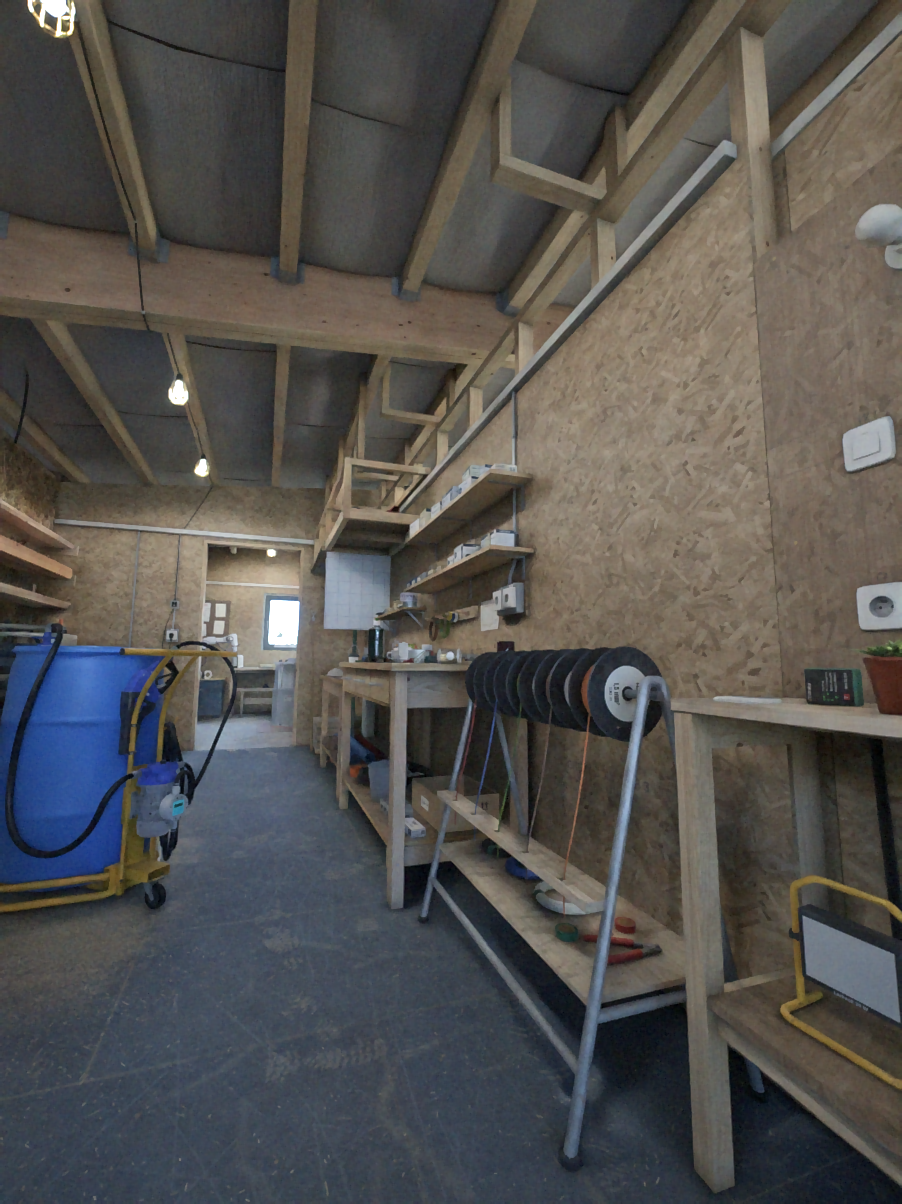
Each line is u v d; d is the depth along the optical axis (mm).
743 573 1178
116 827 1837
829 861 1053
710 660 1253
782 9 1244
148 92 1720
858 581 947
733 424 1223
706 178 1313
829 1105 701
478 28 1618
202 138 1872
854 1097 672
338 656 5442
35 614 4094
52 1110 981
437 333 2727
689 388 1360
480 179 2139
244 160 1973
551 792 1904
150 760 1985
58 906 1788
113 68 1618
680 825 944
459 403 3149
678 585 1363
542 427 2103
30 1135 929
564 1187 846
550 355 2074
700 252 1346
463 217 2321
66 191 2036
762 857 1100
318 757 4612
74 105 1742
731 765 1183
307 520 5497
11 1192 829
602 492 1698
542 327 2951
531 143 1998
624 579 1571
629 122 1873
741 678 1169
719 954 893
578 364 1872
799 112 1883
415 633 3748
